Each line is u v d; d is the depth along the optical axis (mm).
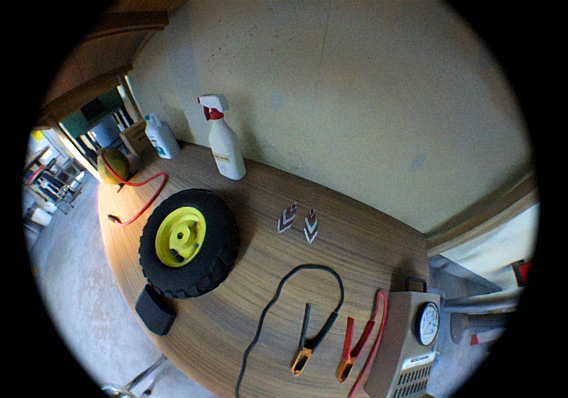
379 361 88
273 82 216
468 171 96
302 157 357
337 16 64
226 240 197
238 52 169
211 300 188
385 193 301
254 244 273
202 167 423
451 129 89
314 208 343
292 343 150
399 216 325
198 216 236
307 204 350
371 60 106
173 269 151
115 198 294
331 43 111
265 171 422
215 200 241
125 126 647
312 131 280
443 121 94
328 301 203
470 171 92
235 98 280
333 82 172
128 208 280
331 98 200
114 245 190
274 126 314
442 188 173
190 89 285
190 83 264
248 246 269
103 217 228
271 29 114
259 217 316
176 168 418
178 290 132
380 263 249
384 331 137
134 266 181
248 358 123
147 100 387
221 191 358
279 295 211
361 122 208
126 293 130
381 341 124
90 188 529
